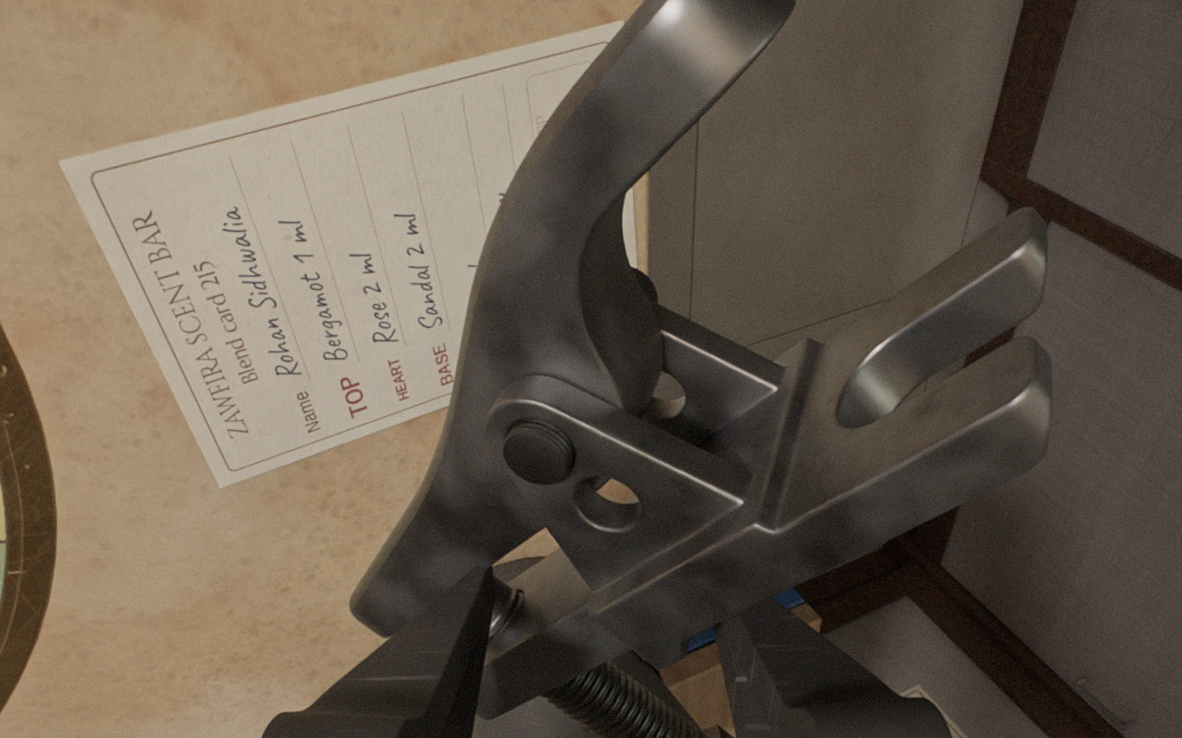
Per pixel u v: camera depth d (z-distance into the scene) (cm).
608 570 17.8
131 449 27.7
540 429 15.7
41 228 23.1
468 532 19.4
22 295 23.8
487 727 33.8
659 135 12.7
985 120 166.3
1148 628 179.2
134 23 21.5
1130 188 149.3
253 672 35.4
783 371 18.2
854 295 177.8
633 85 12.4
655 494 16.1
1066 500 186.3
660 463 15.6
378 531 34.1
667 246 149.9
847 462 14.6
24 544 27.8
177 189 24.0
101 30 21.3
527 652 21.0
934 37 149.9
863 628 220.7
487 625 20.1
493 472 18.0
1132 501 172.5
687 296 158.2
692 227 150.0
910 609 224.6
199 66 22.6
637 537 17.0
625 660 34.7
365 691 15.8
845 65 145.0
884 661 213.9
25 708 31.5
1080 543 186.9
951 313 15.9
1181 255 145.6
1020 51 157.7
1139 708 188.1
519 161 27.9
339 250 27.0
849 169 158.2
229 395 28.1
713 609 16.6
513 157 27.8
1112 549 180.4
